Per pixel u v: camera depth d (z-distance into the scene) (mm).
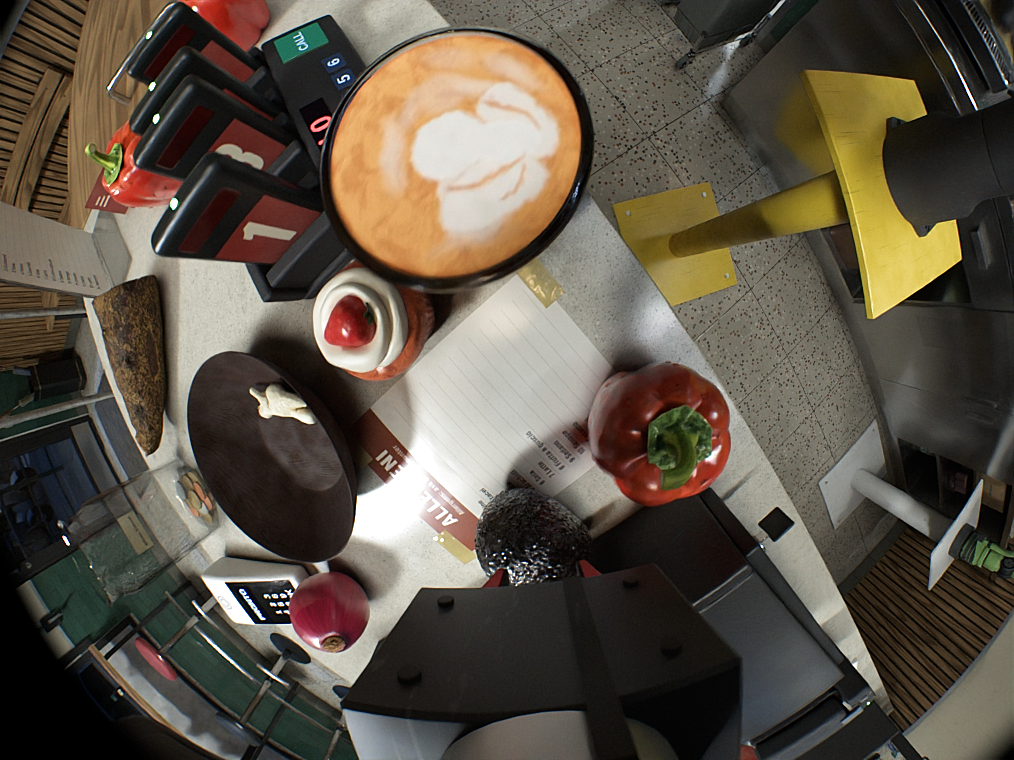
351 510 170
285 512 176
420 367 206
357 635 155
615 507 223
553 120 79
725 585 127
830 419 1310
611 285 217
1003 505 594
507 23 1112
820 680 150
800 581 250
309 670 1061
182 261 180
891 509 1016
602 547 207
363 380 203
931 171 237
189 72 77
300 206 135
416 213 77
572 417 217
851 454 1326
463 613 72
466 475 211
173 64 68
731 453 231
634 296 219
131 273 169
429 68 76
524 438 214
